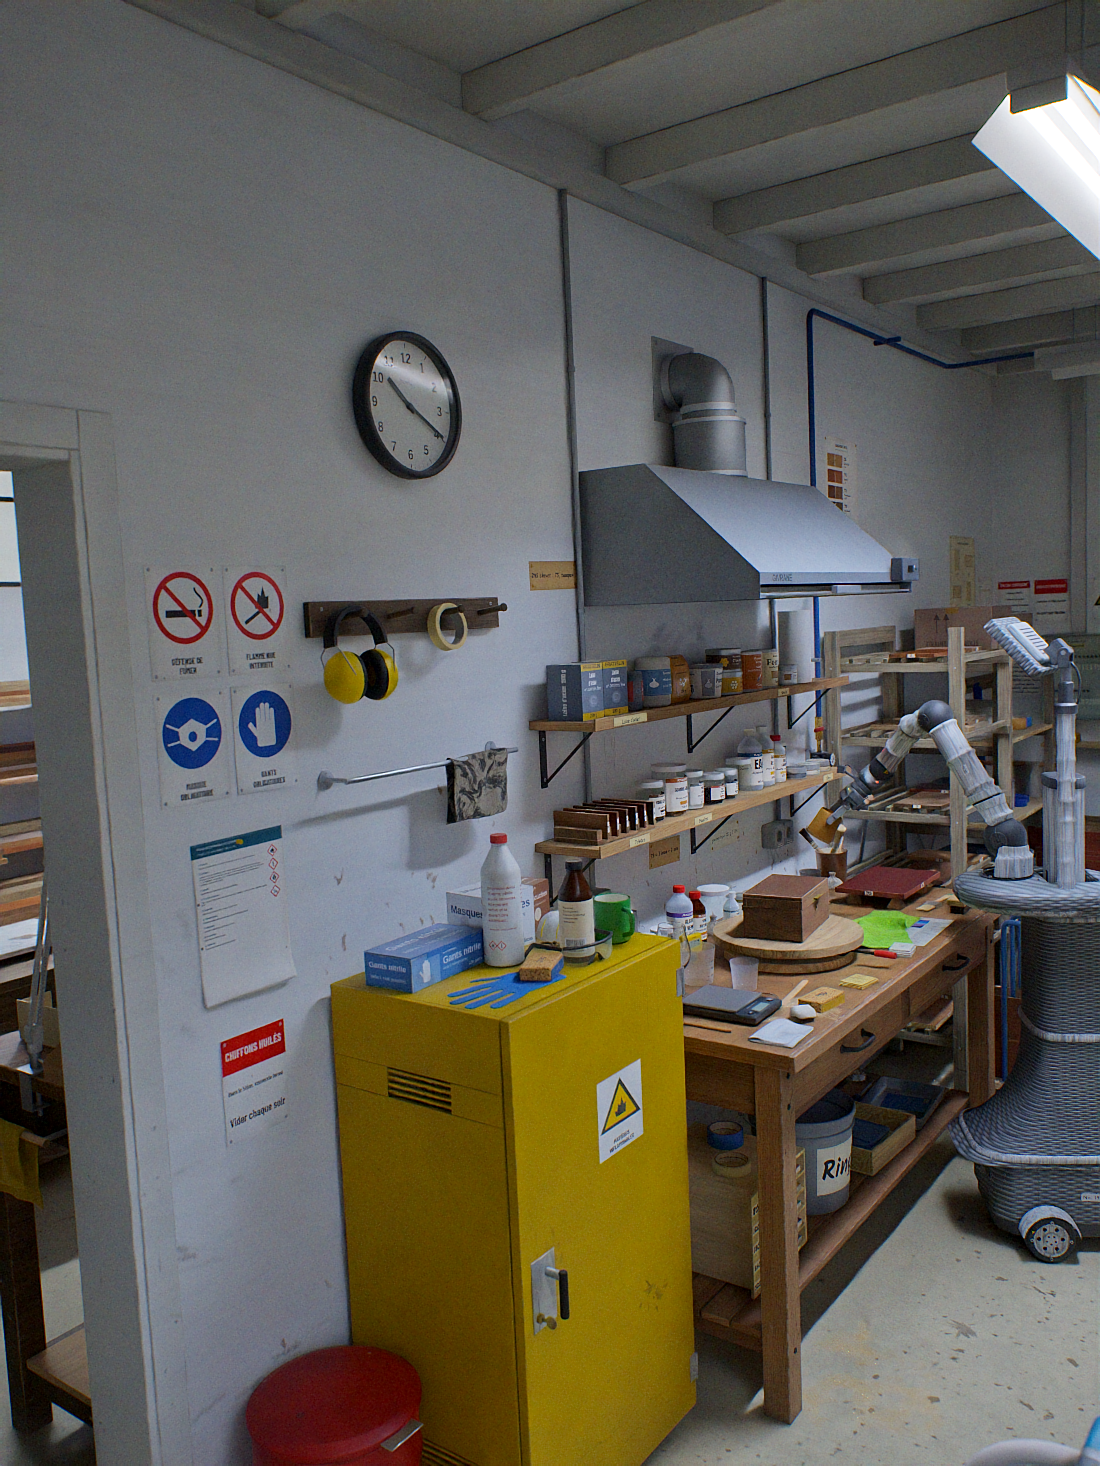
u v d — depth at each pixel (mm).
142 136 2021
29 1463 2651
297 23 2205
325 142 2350
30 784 5939
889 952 3089
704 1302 2799
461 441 2694
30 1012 2520
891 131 3102
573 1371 2294
